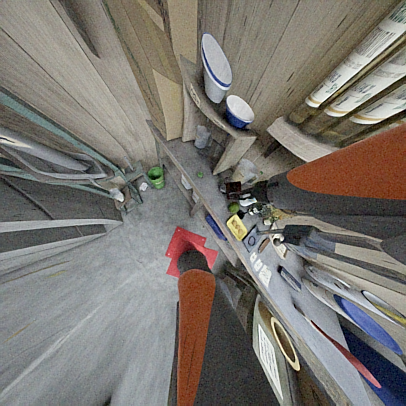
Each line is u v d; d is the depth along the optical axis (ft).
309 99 0.812
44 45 1.664
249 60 1.302
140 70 1.518
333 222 0.442
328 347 1.480
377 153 0.307
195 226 4.521
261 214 2.014
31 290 2.765
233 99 1.033
